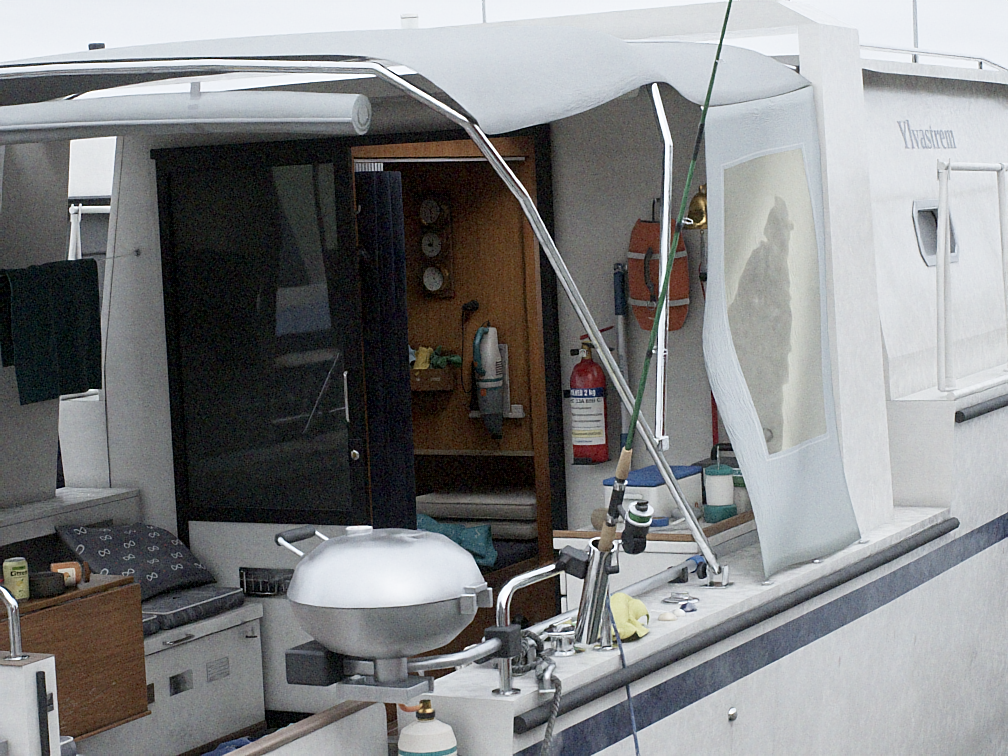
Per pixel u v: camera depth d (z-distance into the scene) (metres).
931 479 6.271
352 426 7.116
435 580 3.798
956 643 6.420
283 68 4.377
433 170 8.599
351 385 7.103
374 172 7.275
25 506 7.248
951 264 6.993
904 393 6.421
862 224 6.029
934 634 6.219
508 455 8.563
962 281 7.063
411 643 3.813
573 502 6.811
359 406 7.096
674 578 5.221
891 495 6.082
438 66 4.380
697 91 5.340
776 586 5.157
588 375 6.630
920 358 6.563
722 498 5.755
